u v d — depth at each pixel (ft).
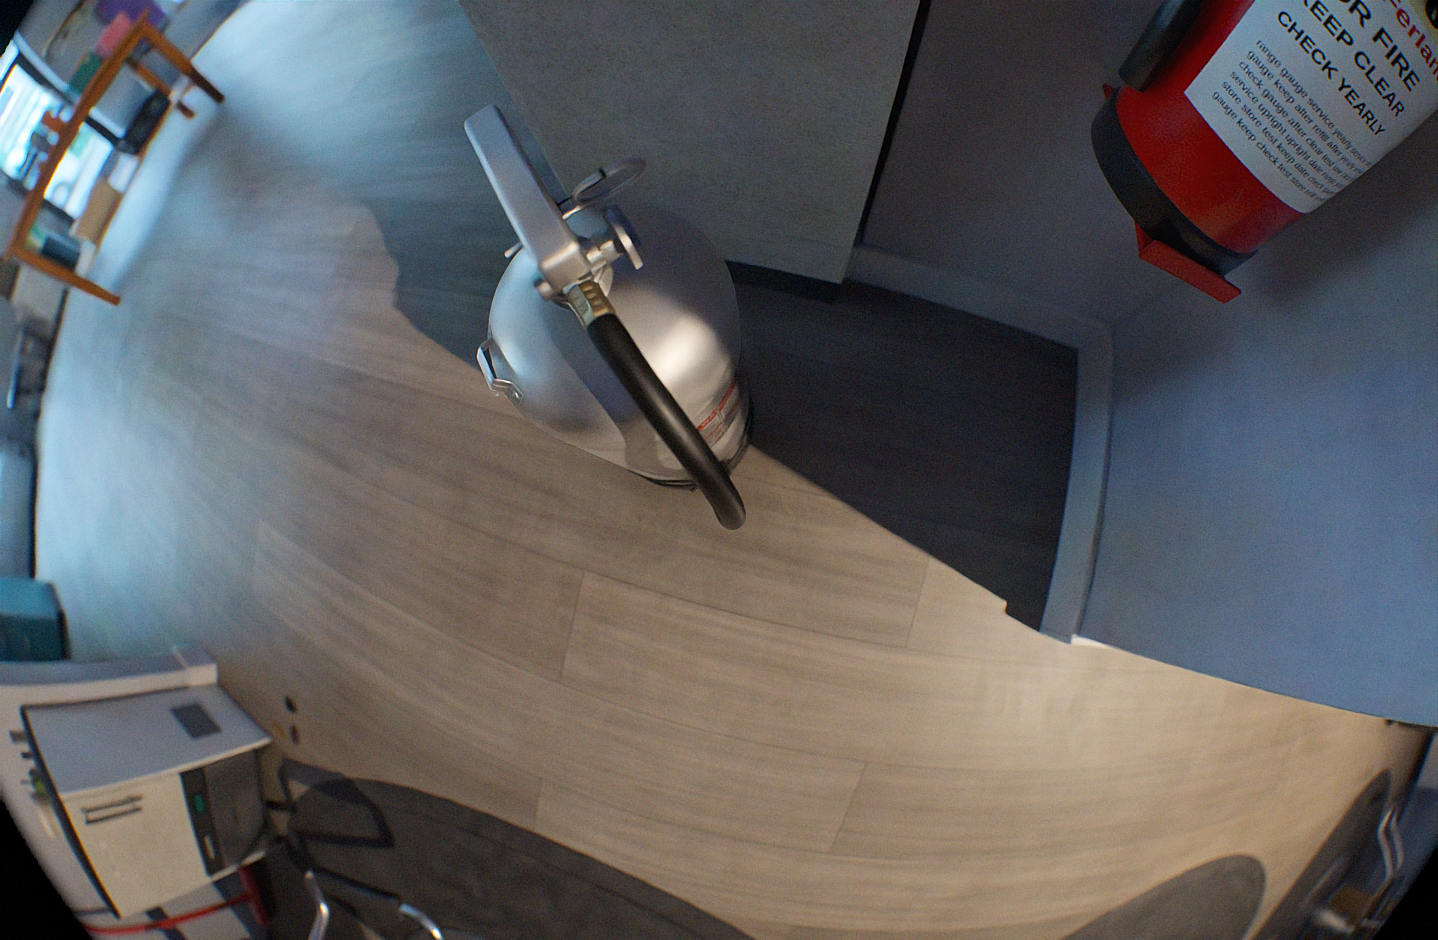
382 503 2.277
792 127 1.240
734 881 1.803
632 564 2.153
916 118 1.264
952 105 1.159
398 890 1.754
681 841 1.869
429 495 2.268
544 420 0.986
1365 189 0.415
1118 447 1.761
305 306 2.587
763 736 1.969
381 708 2.055
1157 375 1.540
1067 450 2.121
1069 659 1.922
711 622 2.086
